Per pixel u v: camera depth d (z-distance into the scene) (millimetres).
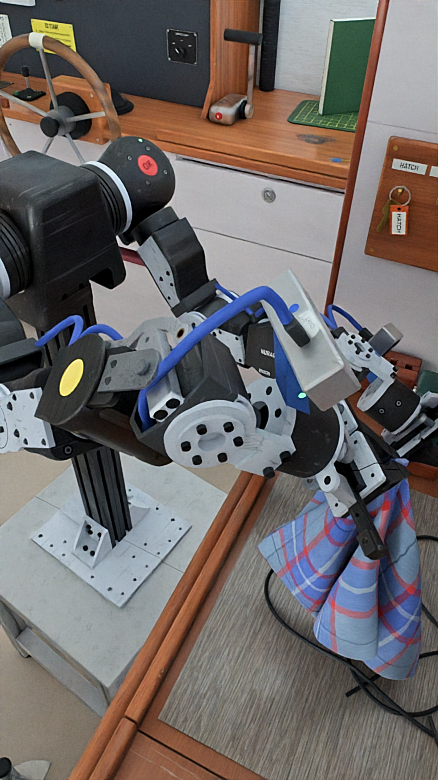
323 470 371
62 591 1083
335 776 562
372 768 568
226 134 1594
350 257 880
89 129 1602
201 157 1523
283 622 668
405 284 868
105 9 1682
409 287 869
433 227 782
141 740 584
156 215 756
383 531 465
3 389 456
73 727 1334
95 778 540
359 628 500
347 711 605
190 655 643
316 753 576
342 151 1523
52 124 1506
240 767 569
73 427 357
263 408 374
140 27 1671
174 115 1695
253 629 666
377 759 574
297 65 1833
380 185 777
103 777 541
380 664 558
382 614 540
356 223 840
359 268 885
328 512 520
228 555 737
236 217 1603
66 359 385
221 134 1593
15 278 623
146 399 316
